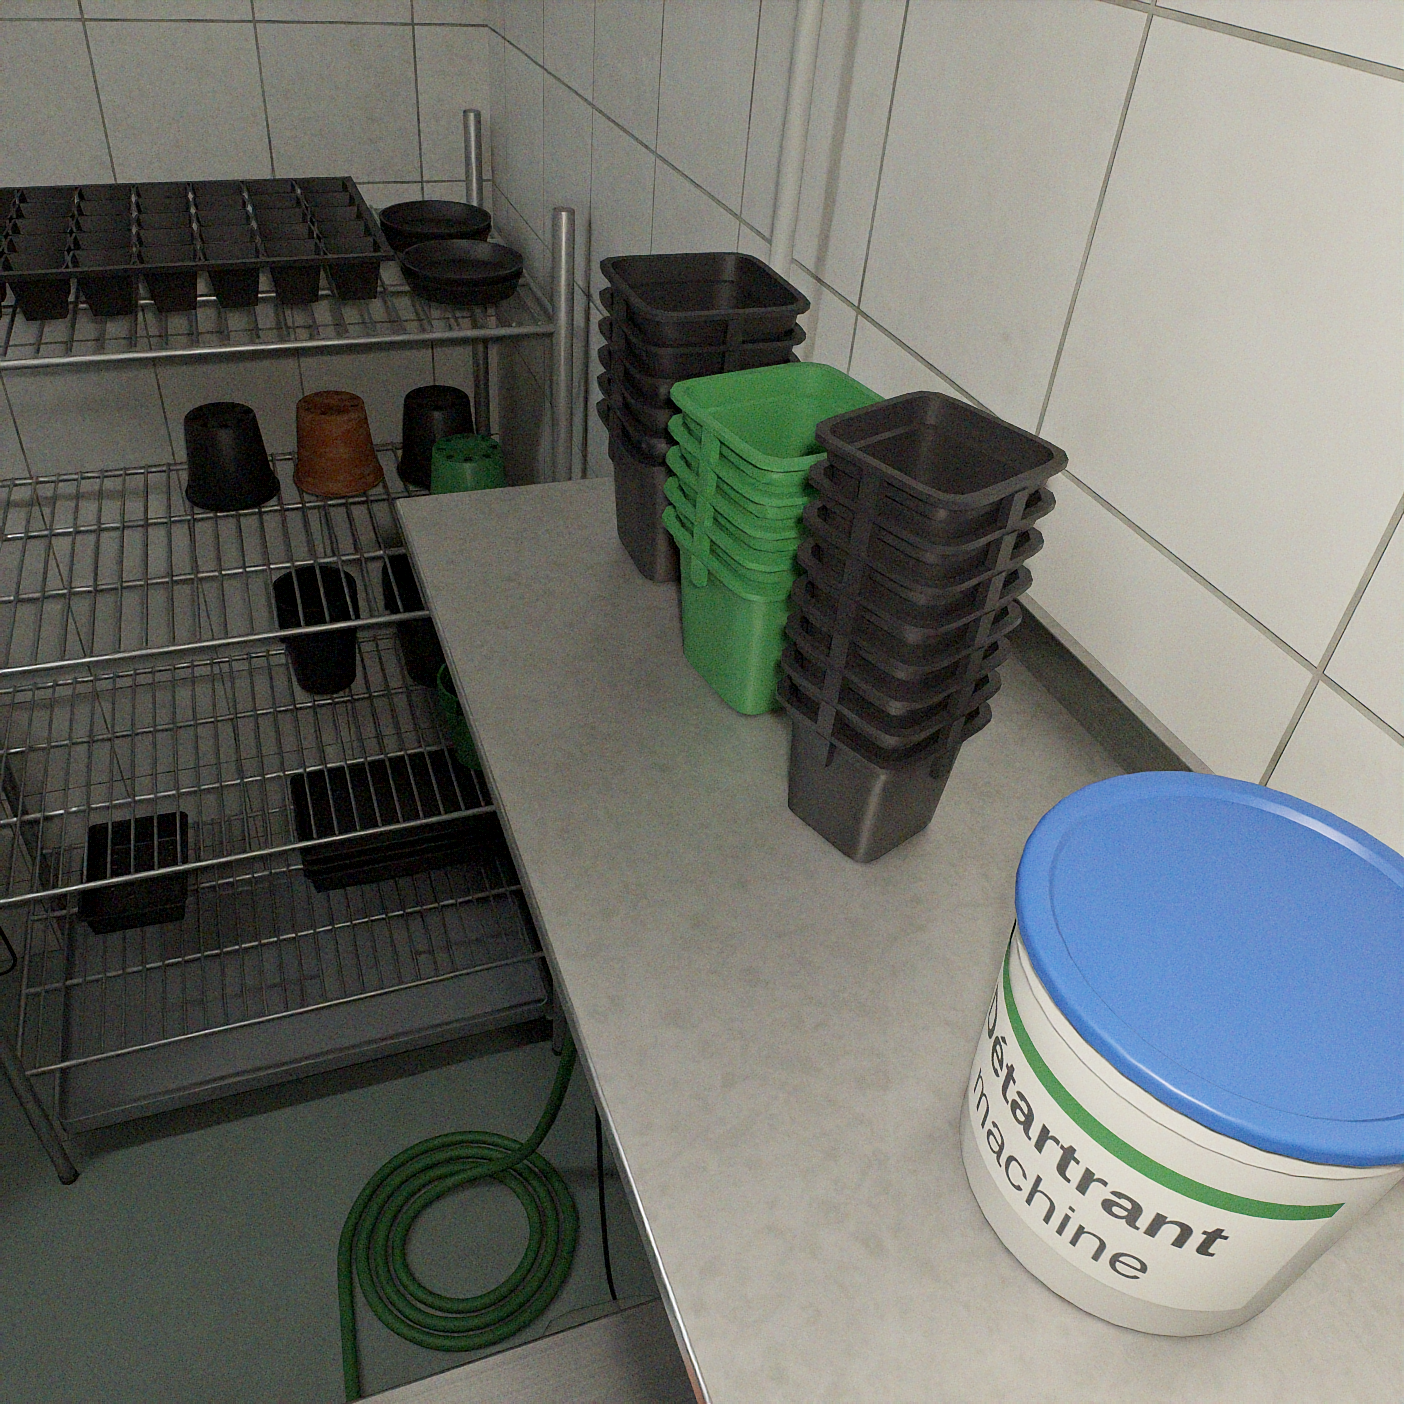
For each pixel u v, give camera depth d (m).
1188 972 0.298
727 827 0.495
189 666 1.905
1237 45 0.431
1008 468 0.415
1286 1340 0.339
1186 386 0.485
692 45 0.908
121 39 1.390
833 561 0.421
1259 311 0.443
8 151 1.417
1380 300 0.394
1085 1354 0.332
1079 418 0.552
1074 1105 0.300
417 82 1.538
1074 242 0.535
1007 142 0.568
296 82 1.487
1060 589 0.587
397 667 2.101
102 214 1.341
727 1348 0.326
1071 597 0.580
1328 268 0.411
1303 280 0.422
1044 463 0.404
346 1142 1.949
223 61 1.443
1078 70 0.513
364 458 1.656
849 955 0.444
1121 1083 0.281
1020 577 0.426
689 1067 0.399
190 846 2.177
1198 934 0.308
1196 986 0.294
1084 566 0.567
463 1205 1.879
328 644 1.787
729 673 0.547
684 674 0.579
